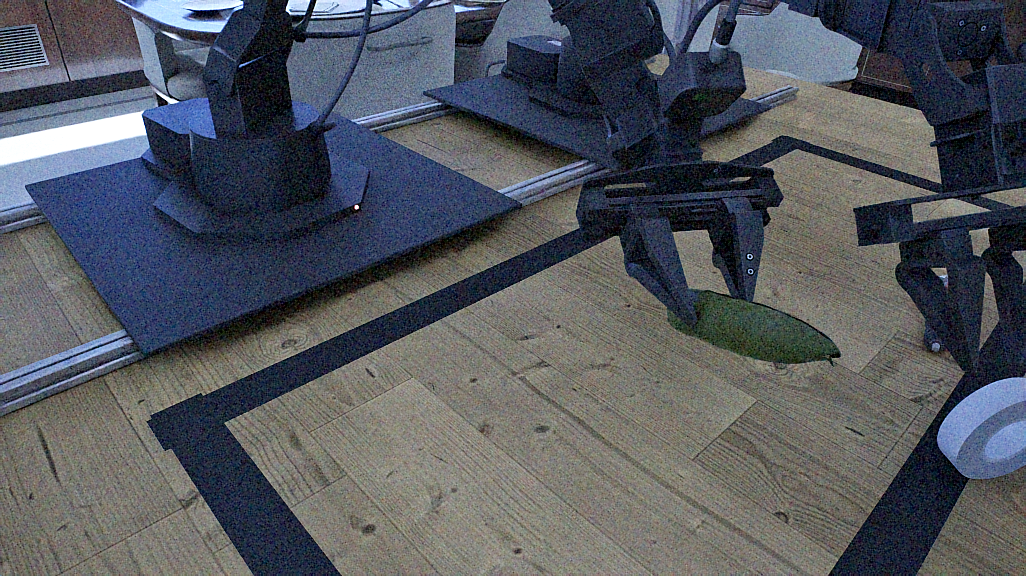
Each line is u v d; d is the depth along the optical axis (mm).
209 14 1730
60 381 465
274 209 635
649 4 527
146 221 632
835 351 336
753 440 451
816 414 474
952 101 381
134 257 576
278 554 365
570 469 425
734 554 375
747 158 888
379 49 1467
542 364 512
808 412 476
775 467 431
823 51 2493
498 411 467
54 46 3257
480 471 421
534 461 430
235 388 478
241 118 600
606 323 560
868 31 442
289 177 631
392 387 485
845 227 726
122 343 485
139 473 410
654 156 497
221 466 417
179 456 422
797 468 431
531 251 658
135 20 2208
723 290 610
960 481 424
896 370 519
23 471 407
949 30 389
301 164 635
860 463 436
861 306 594
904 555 376
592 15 511
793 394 492
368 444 437
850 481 422
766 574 365
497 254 652
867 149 936
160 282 544
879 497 412
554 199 761
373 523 385
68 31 3270
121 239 602
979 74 375
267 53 605
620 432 454
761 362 522
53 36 3236
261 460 422
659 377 504
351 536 377
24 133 3010
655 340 543
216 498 396
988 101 372
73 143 2919
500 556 370
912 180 845
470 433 449
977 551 379
